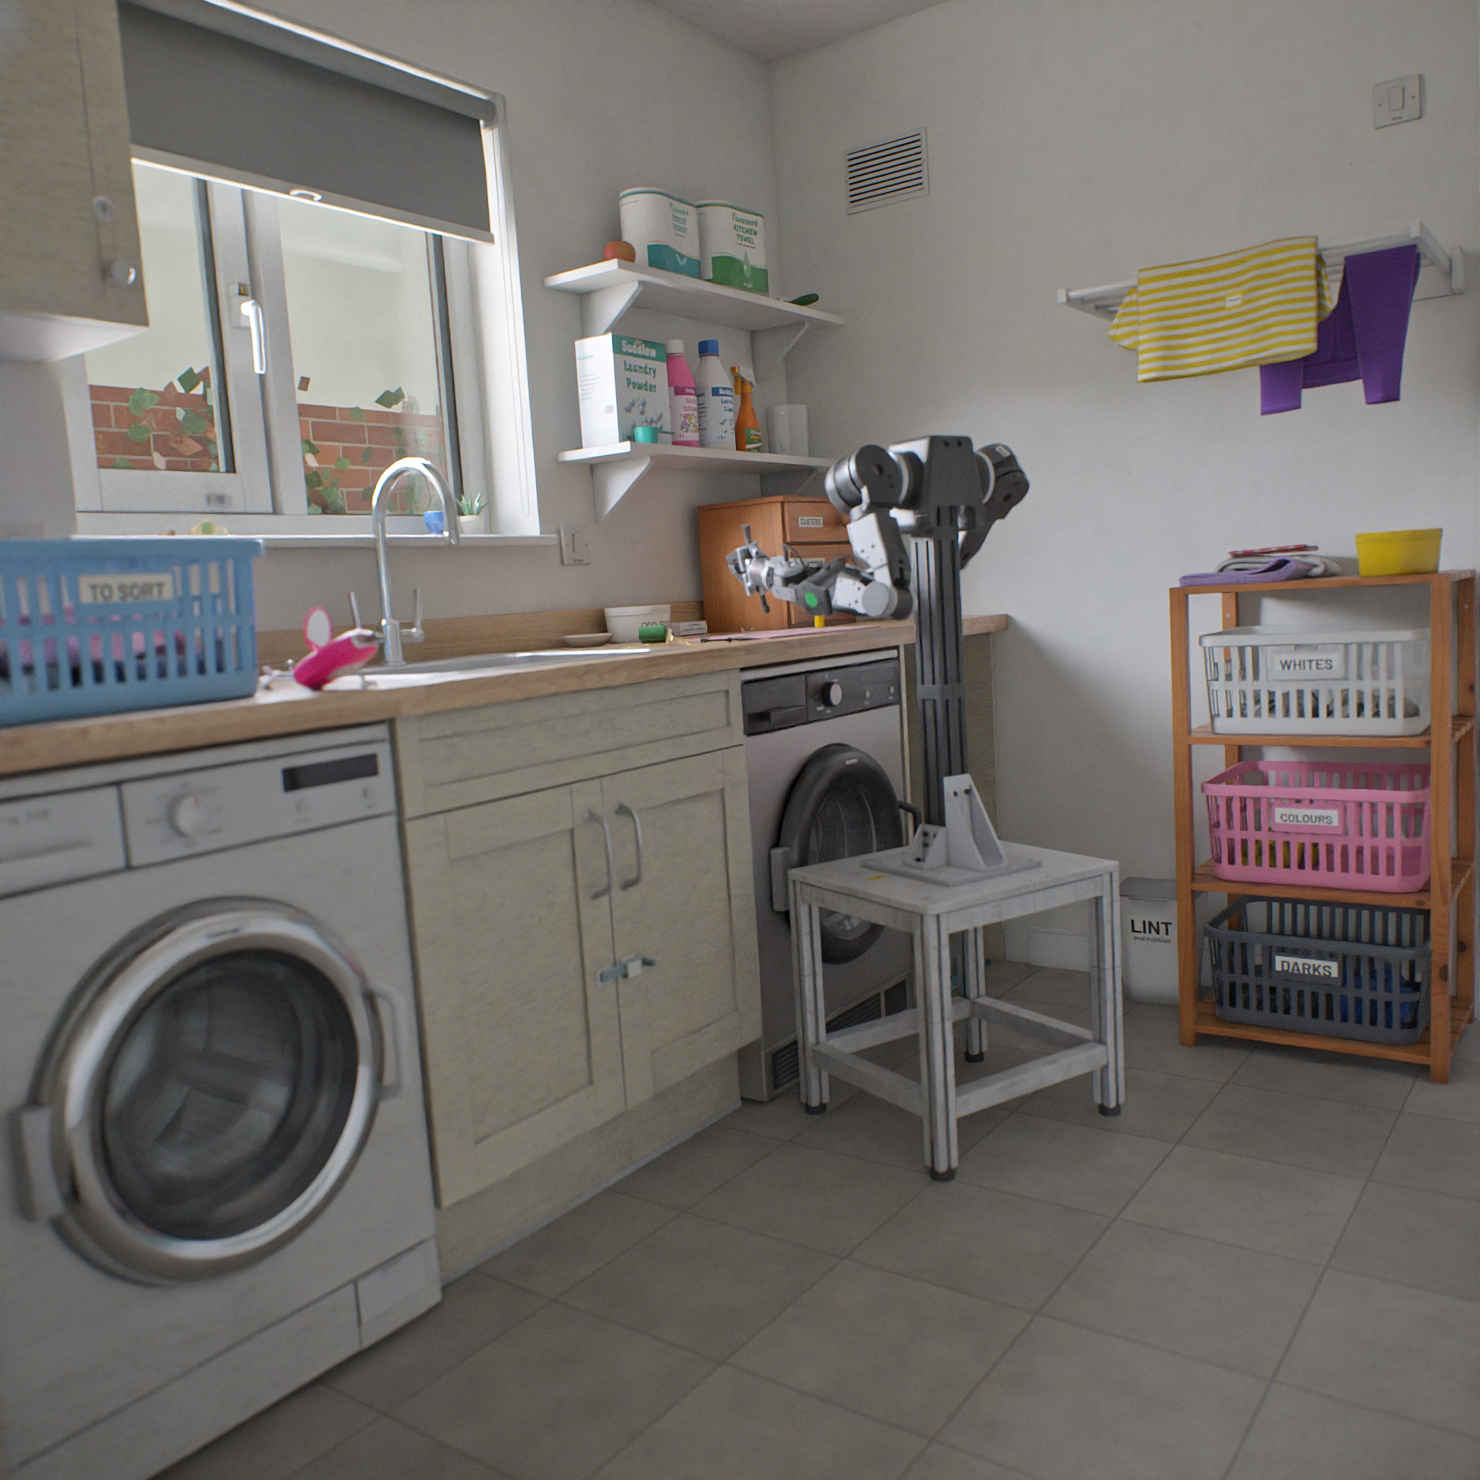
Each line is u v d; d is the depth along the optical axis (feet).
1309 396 9.081
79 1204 4.500
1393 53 8.497
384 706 5.515
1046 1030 8.098
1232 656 8.349
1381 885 8.038
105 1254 4.600
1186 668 8.479
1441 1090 7.791
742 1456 4.892
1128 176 9.605
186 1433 4.999
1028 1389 5.186
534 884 6.482
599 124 9.528
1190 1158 7.125
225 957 4.995
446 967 5.990
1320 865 8.229
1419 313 8.614
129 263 5.640
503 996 6.322
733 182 10.885
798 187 11.245
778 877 8.111
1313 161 8.865
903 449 7.426
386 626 7.608
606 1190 7.198
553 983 6.604
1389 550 7.814
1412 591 8.862
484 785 6.165
